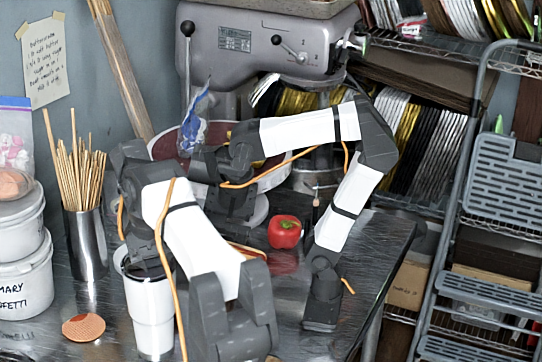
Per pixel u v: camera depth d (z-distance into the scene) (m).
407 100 2.239
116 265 1.488
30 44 1.473
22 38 1.444
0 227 1.220
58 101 1.623
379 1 2.168
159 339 1.233
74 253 1.426
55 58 1.568
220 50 1.904
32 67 1.501
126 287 1.180
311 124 1.235
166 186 0.882
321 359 1.288
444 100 2.174
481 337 2.724
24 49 1.459
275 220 1.585
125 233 1.043
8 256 1.261
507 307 2.095
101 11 1.597
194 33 1.914
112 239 1.609
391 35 2.485
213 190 1.382
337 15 1.804
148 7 1.884
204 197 1.522
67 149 1.702
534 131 2.593
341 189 1.316
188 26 1.771
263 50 1.849
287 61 1.835
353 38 1.838
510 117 2.630
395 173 2.354
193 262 0.781
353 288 1.486
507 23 2.178
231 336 0.769
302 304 1.432
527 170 2.021
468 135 2.073
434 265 2.224
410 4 2.261
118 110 1.876
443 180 2.293
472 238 2.458
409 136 2.267
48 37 1.525
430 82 2.162
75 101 1.686
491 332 2.497
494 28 2.053
